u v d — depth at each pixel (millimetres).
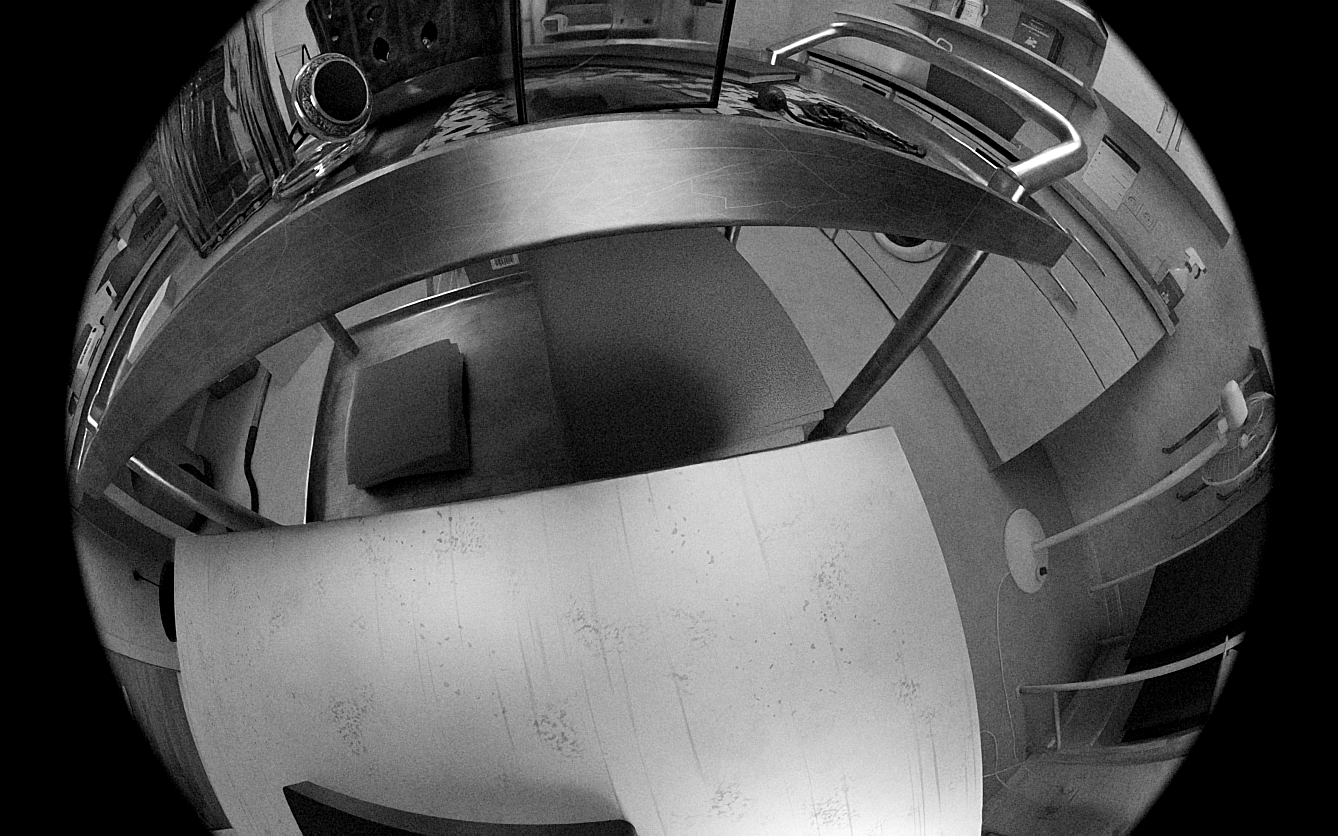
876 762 83
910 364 1225
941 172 73
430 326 453
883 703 94
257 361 959
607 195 67
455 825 59
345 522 104
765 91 106
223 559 81
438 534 109
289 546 95
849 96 221
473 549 108
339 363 413
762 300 348
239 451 796
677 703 93
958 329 1032
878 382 294
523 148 51
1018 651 746
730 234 474
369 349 429
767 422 296
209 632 61
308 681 73
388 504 338
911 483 133
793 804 77
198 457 628
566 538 113
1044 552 889
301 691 70
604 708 91
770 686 97
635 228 78
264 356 803
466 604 100
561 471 377
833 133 62
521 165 54
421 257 63
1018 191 114
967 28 457
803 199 79
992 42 431
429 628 94
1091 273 470
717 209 77
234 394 897
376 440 332
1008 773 525
